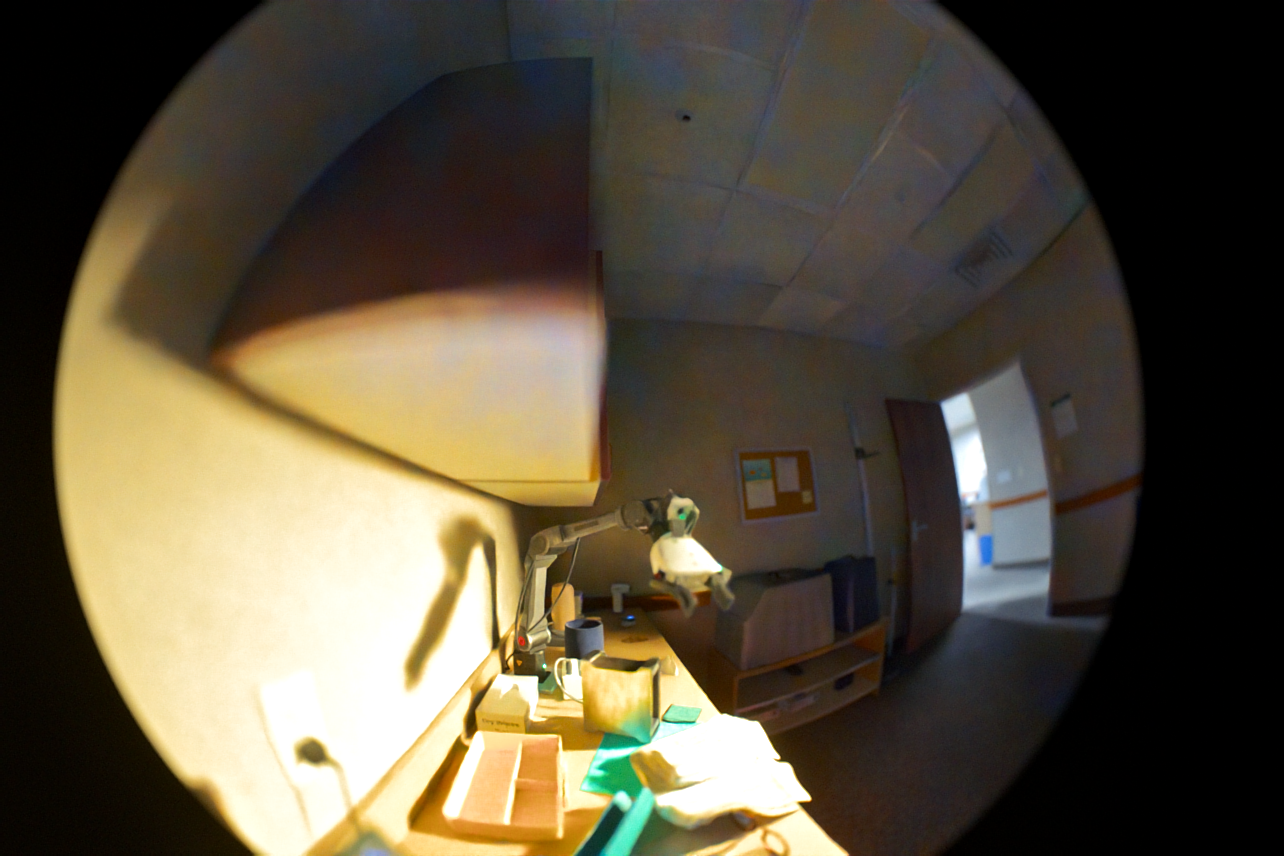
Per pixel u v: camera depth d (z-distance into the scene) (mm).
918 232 992
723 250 1481
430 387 179
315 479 229
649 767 329
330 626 209
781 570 1583
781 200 1116
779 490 1787
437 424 248
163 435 68
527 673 687
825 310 1866
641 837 181
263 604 136
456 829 160
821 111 620
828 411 1986
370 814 105
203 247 75
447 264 116
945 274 1189
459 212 128
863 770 513
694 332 2115
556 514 1716
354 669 222
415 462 408
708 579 475
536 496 877
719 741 354
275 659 126
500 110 182
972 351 1486
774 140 819
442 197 133
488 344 139
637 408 1923
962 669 720
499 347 142
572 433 281
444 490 541
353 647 234
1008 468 1663
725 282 1726
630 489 1775
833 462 1869
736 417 1934
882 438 1946
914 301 1543
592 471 596
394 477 378
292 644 152
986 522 2187
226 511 120
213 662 64
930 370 2035
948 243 950
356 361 141
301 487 208
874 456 1897
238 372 125
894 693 943
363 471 310
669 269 1653
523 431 272
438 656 423
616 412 1910
